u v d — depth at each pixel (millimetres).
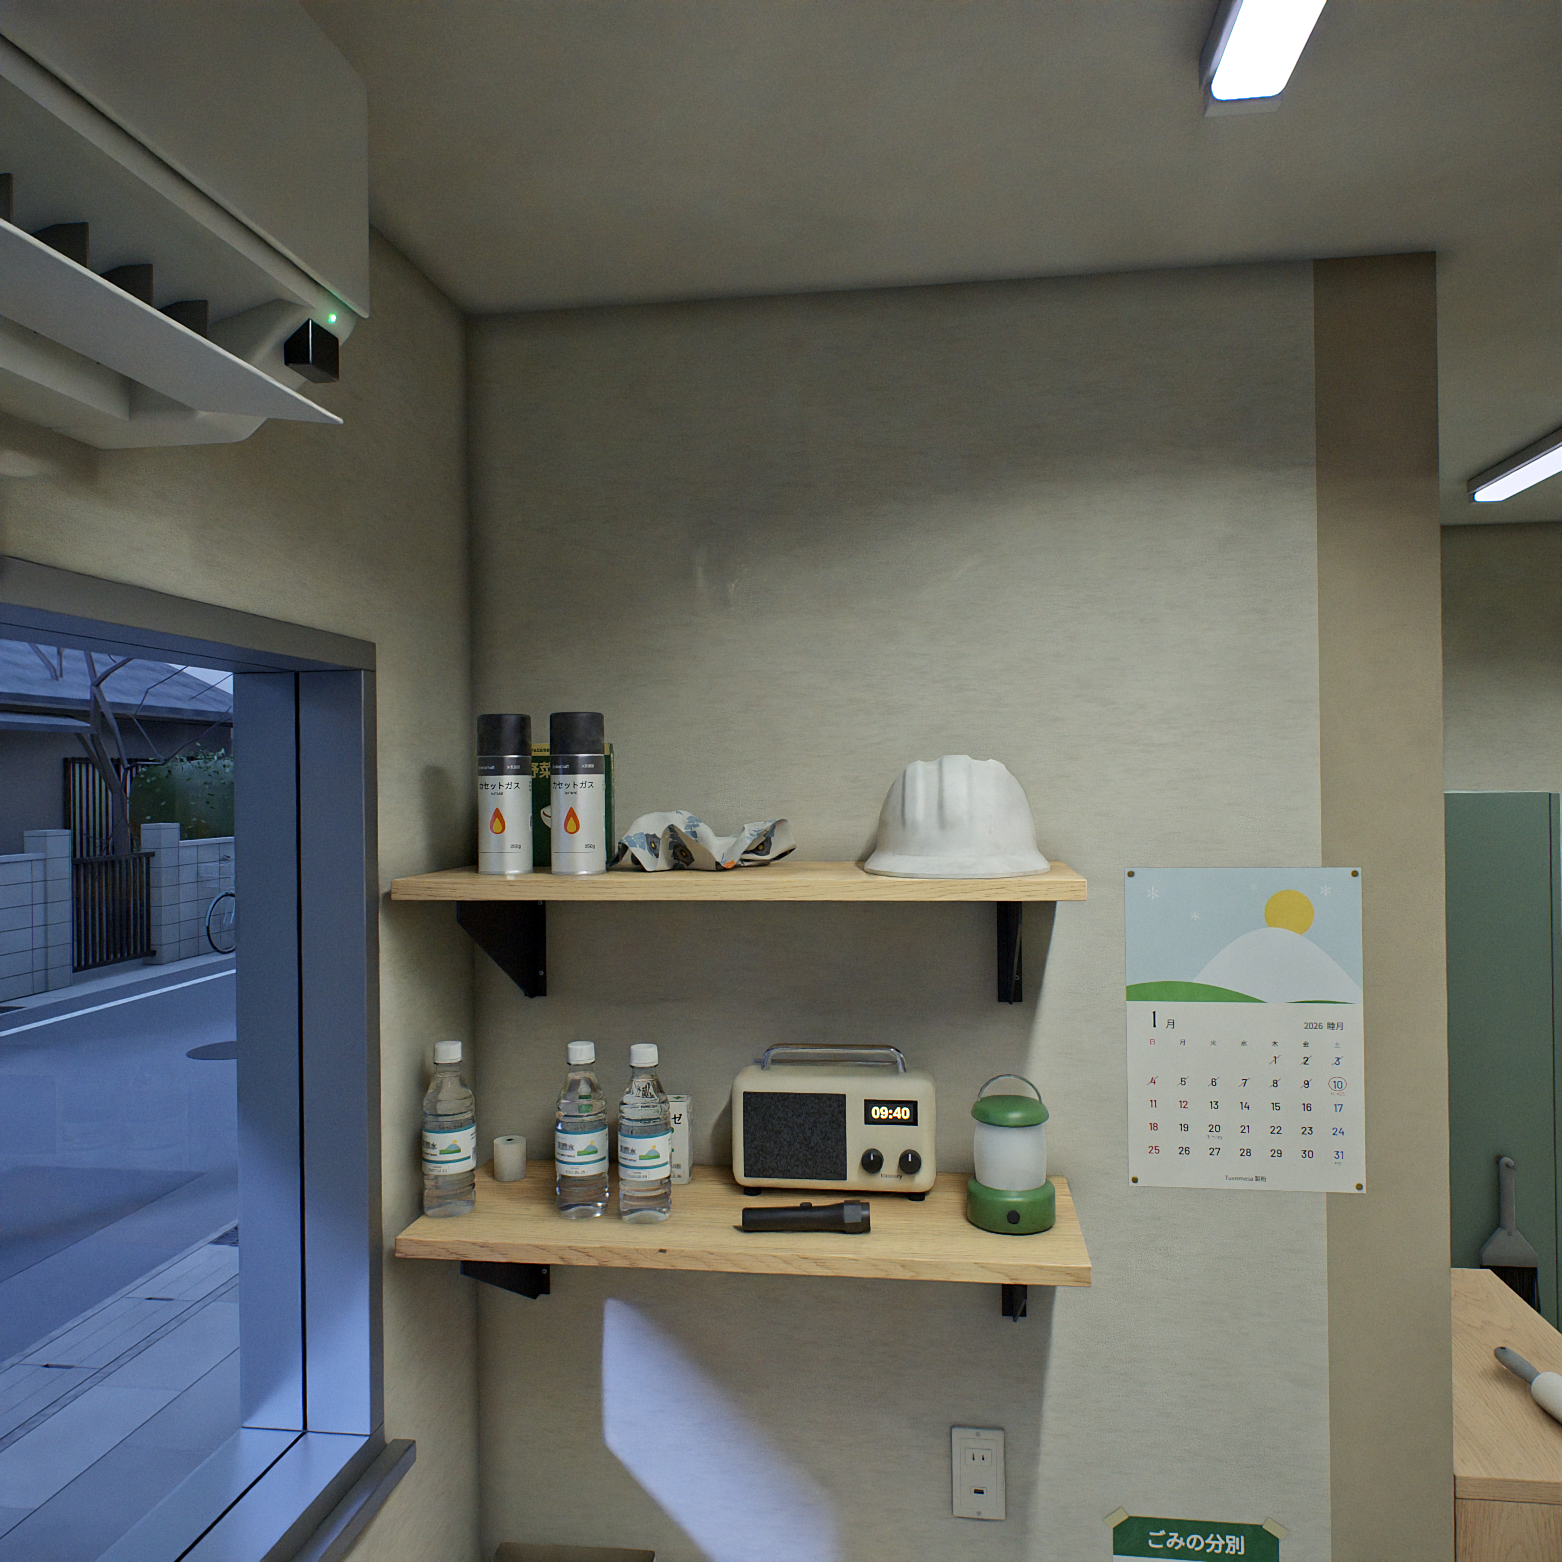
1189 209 1430
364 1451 1373
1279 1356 1575
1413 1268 1553
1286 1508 1573
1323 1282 1568
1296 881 1573
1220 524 1587
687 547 1683
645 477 1692
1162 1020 1595
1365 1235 1561
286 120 829
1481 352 1930
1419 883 1553
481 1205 1527
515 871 1487
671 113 1210
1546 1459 1602
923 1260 1339
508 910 1604
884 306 1647
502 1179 1617
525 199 1385
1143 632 1600
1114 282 1606
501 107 1196
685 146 1274
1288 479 1576
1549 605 3253
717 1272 1675
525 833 1498
